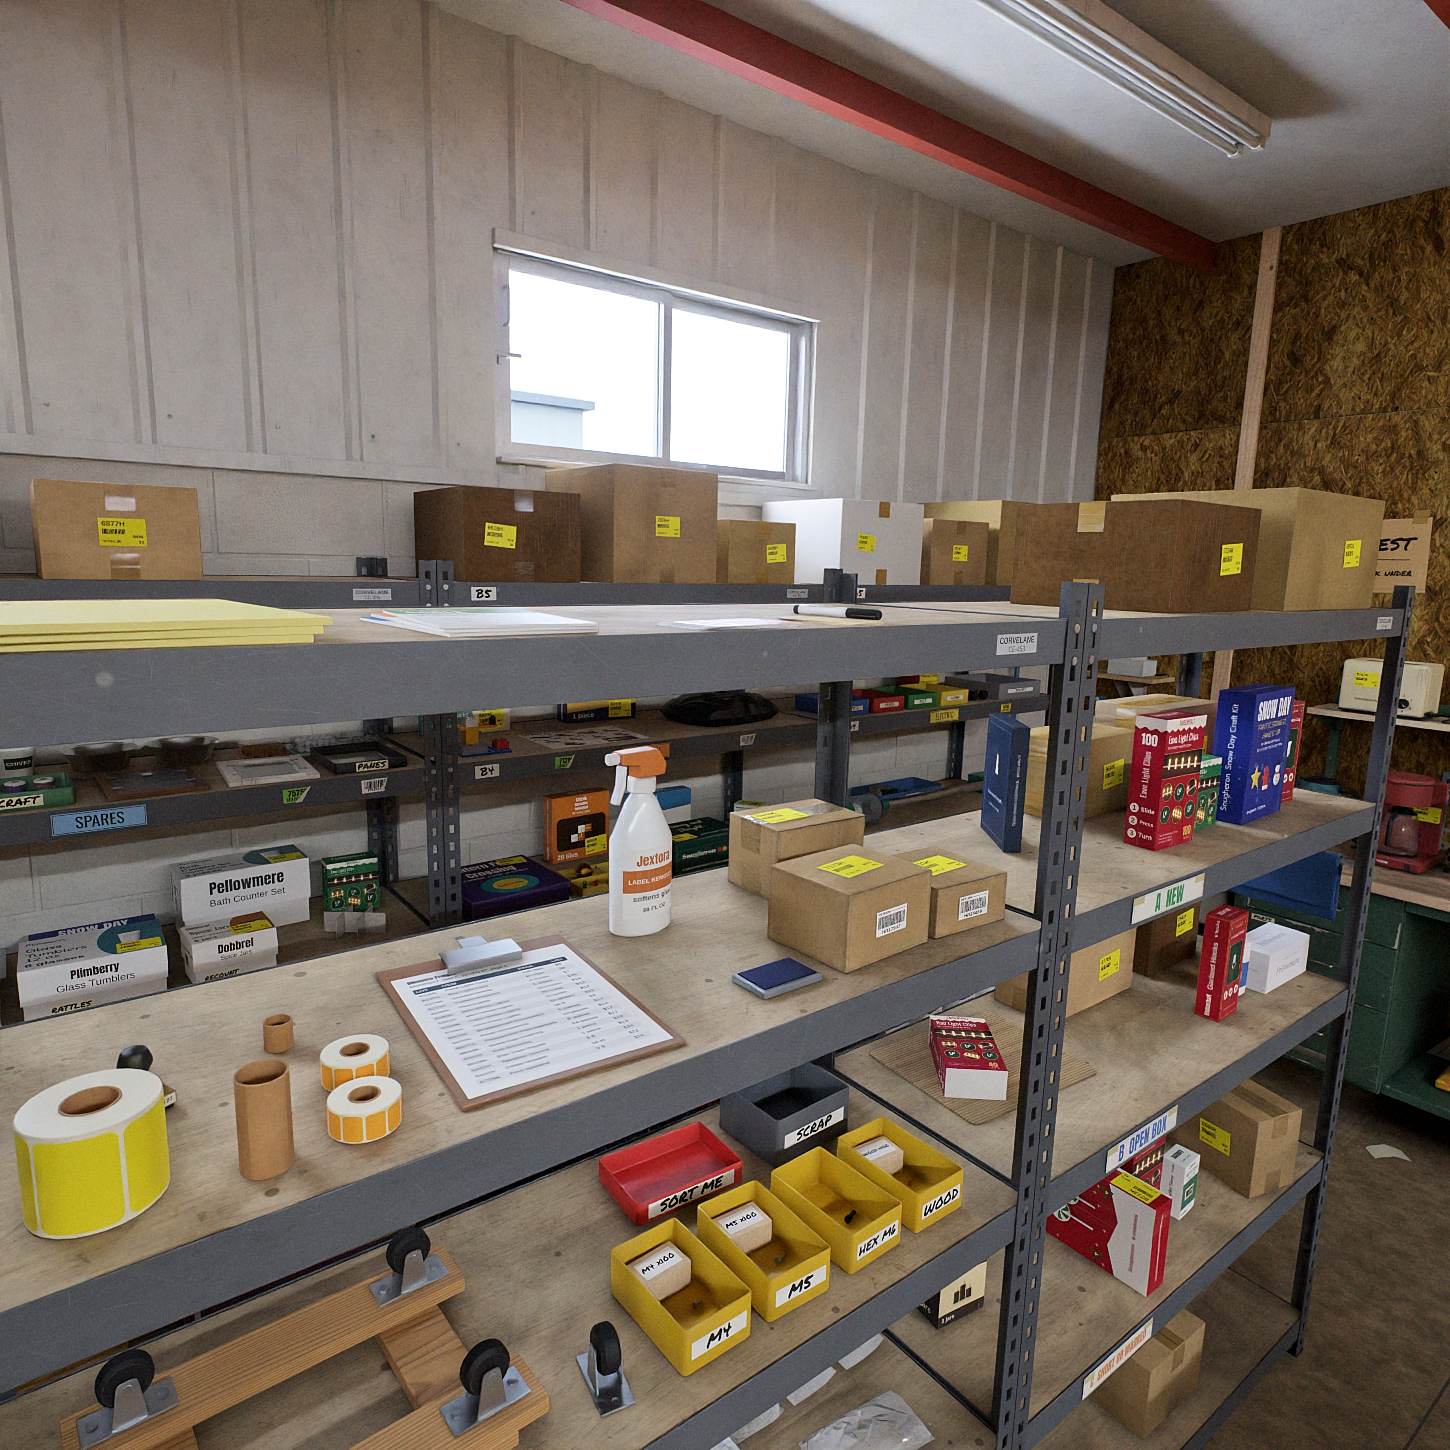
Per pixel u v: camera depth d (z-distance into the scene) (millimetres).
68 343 2013
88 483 1728
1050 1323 1667
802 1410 1484
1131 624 1299
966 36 2425
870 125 2649
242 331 2201
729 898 1366
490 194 2509
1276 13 2291
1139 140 2986
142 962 1868
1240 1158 2025
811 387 3309
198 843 2307
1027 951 1262
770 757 3417
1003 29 2389
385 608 1114
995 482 3974
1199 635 1422
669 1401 1021
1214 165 3156
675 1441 989
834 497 3427
